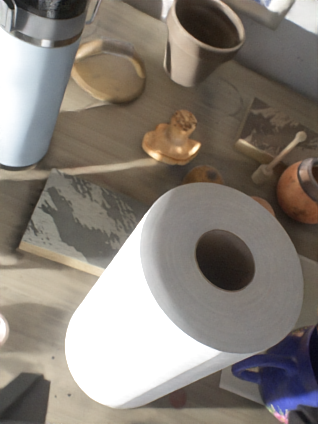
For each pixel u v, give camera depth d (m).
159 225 0.319
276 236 0.352
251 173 0.704
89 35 0.717
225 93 0.769
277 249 0.346
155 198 0.617
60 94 0.470
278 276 0.335
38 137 0.509
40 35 0.387
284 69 0.837
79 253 0.516
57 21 0.380
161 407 0.493
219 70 0.791
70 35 0.401
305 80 0.844
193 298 0.301
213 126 0.722
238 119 0.751
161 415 0.489
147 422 0.481
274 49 0.811
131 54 0.654
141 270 0.298
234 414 0.518
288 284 0.335
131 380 0.388
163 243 0.313
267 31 0.789
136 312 0.317
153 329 0.309
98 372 0.418
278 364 0.451
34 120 0.478
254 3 0.753
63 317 0.500
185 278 0.306
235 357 0.304
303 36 0.781
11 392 0.102
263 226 0.352
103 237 0.536
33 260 0.517
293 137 0.742
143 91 0.691
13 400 0.097
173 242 0.316
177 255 0.312
